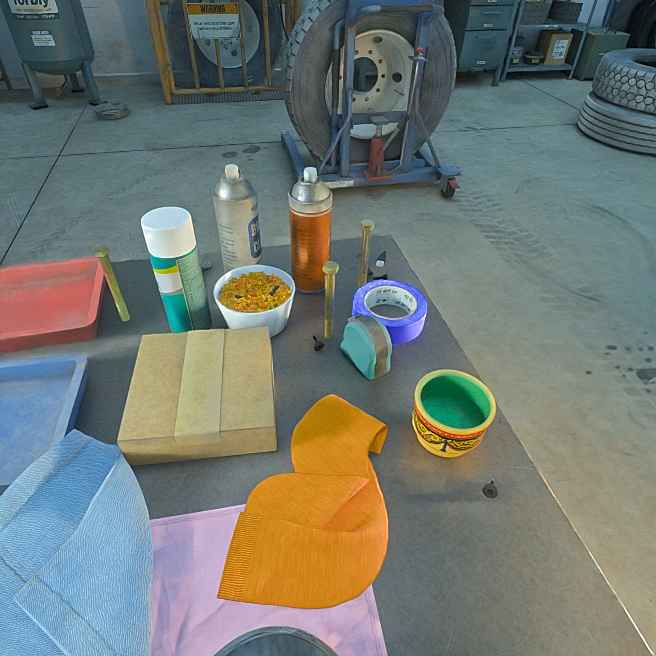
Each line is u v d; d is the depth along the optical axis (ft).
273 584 1.406
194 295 2.057
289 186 9.888
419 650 1.295
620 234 8.642
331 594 1.389
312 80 8.466
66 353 2.136
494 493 1.620
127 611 1.300
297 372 2.076
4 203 9.088
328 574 1.426
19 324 2.259
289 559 1.453
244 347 1.956
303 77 8.399
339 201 9.412
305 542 1.455
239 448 1.719
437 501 1.629
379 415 1.905
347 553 1.453
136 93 14.761
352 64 8.004
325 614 1.355
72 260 2.503
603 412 5.485
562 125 13.233
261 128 12.541
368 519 1.555
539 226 8.805
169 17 13.153
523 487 1.675
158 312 2.367
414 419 1.733
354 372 2.082
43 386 1.969
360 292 2.334
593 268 7.771
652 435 5.250
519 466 1.739
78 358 1.956
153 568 1.441
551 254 8.072
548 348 6.291
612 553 4.255
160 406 1.715
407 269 2.700
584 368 6.021
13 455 1.717
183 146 11.471
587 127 12.471
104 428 1.831
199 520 1.558
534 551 1.505
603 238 8.519
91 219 8.677
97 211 8.912
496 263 7.825
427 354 2.177
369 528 1.500
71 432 1.664
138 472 1.690
